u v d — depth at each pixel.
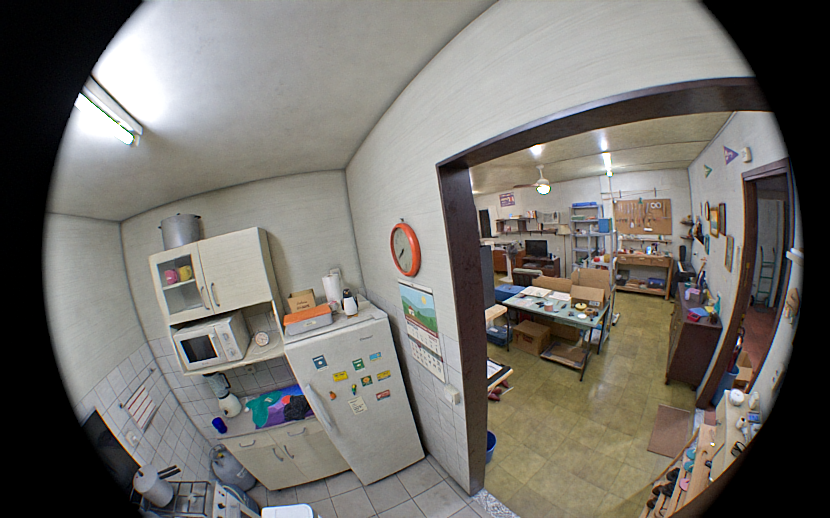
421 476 1.207
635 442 0.827
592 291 1.913
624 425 1.047
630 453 0.766
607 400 1.411
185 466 0.465
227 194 1.103
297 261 1.422
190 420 0.838
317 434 1.097
